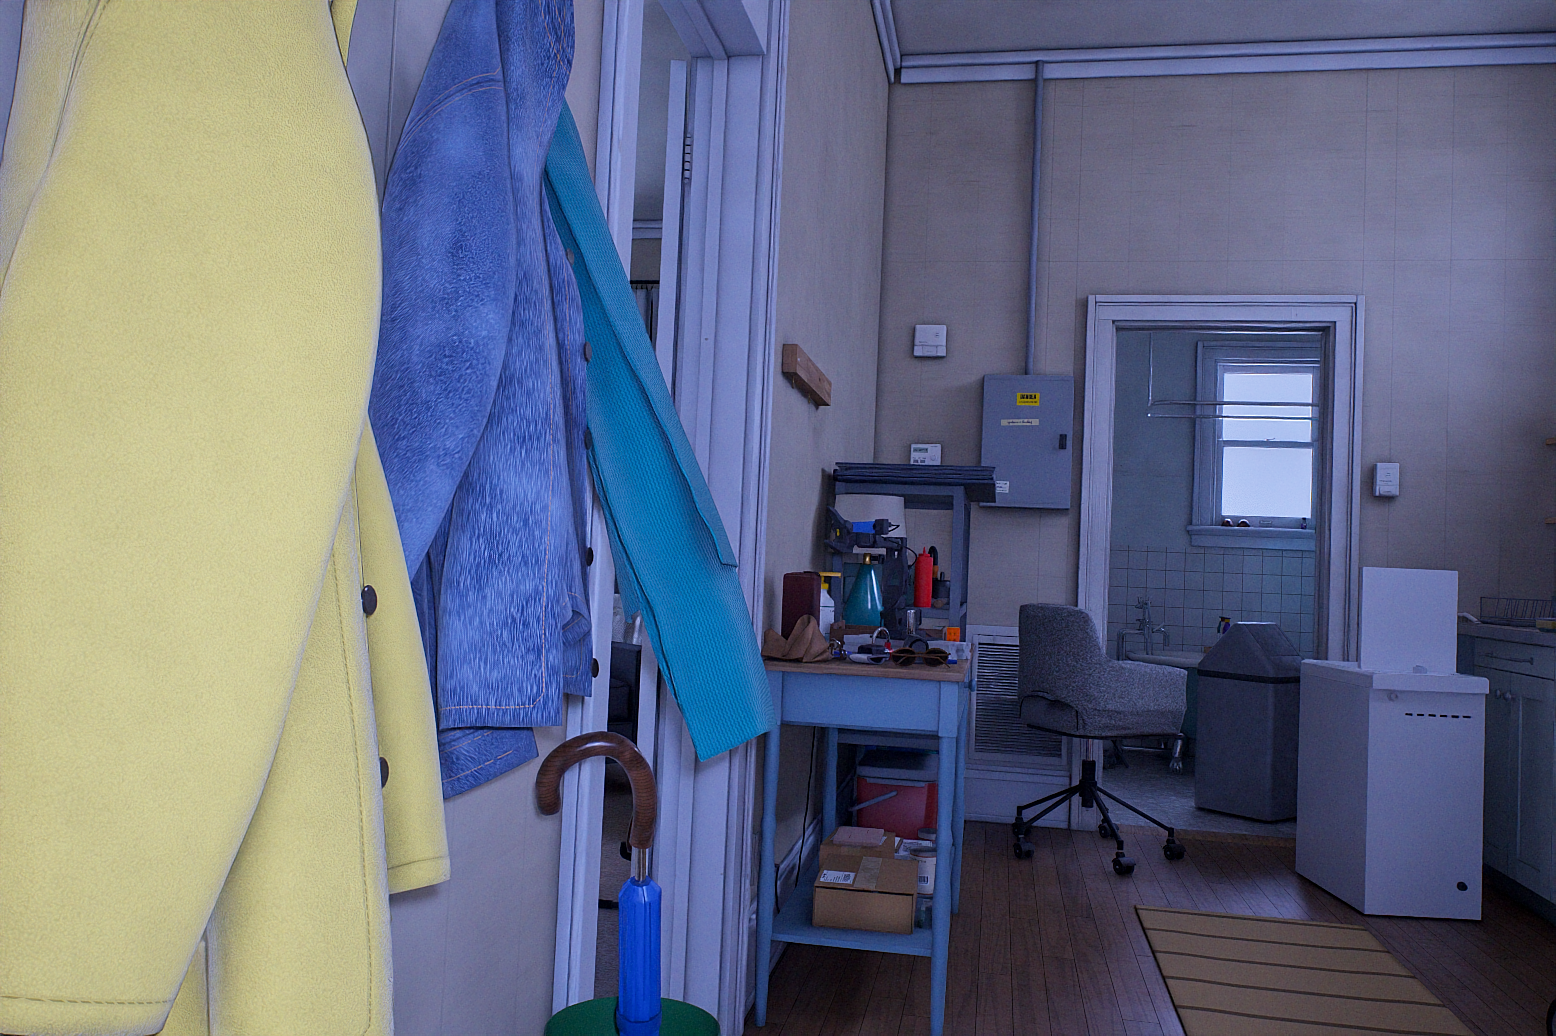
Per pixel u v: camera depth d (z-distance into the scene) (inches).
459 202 37.26
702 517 43.88
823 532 144.89
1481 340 181.53
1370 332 184.51
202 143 24.00
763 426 101.56
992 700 193.11
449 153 37.60
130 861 21.89
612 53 61.38
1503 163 182.22
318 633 25.76
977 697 192.40
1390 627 151.74
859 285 170.96
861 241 171.41
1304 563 271.07
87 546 22.21
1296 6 176.07
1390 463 181.61
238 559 23.59
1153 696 166.70
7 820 21.13
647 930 47.95
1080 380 192.22
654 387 45.04
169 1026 25.72
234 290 23.97
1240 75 190.02
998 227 195.88
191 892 22.54
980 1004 110.15
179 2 24.18
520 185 39.03
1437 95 184.45
